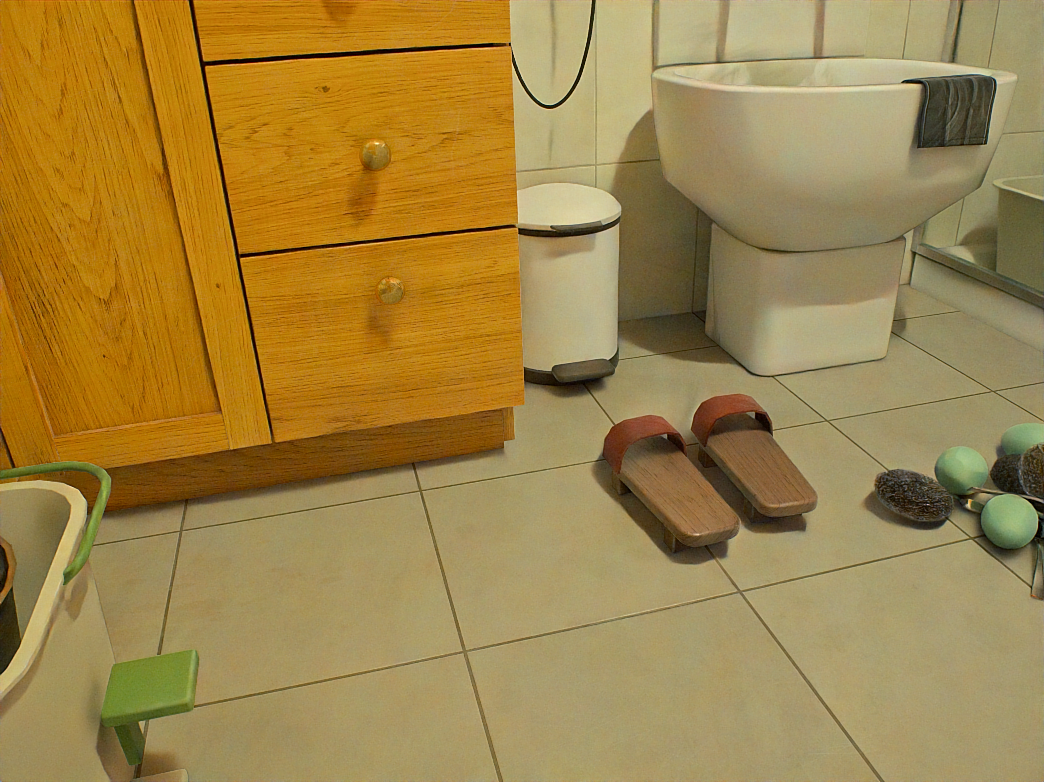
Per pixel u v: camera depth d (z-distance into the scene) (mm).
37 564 665
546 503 1034
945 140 1084
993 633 800
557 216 1209
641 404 1263
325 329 956
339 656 808
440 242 947
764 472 992
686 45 1345
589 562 927
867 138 1069
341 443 1091
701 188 1183
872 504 1006
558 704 745
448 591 890
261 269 907
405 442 1116
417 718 736
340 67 839
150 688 589
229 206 888
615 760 688
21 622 681
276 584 909
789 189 1103
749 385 1309
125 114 812
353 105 858
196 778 683
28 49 765
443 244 949
